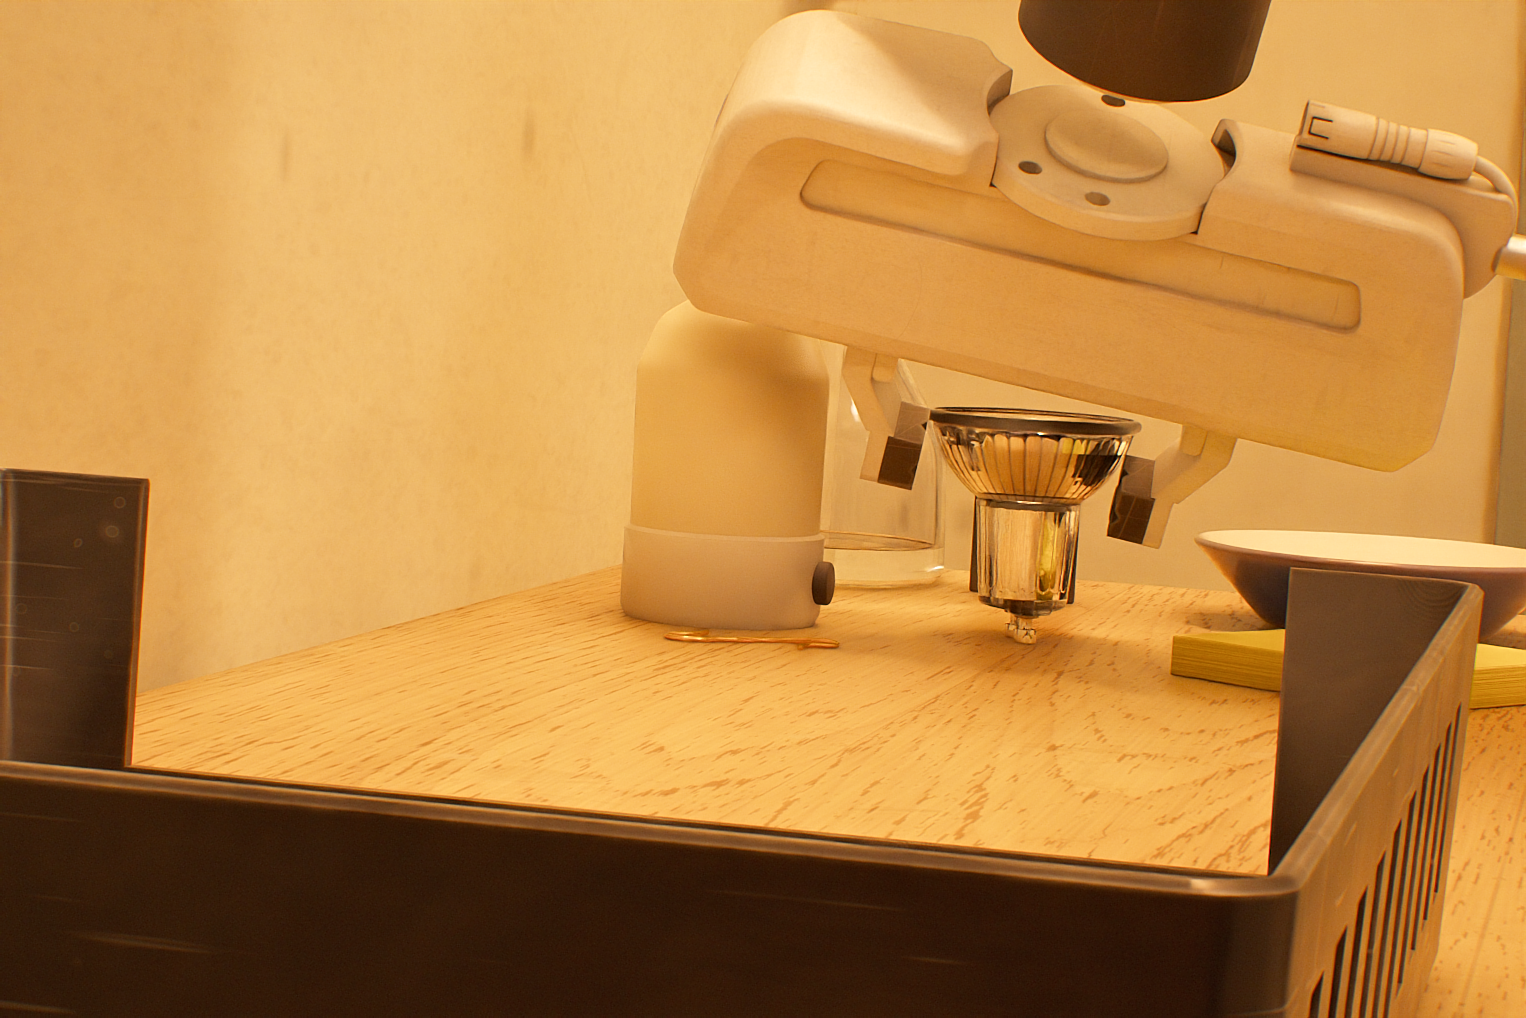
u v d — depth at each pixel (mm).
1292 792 580
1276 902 289
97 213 805
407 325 1008
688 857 296
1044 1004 290
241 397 895
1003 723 842
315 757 729
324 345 947
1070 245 942
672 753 764
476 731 779
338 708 802
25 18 763
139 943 308
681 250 957
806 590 1014
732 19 1323
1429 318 935
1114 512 1000
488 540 1092
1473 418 1470
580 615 1017
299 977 305
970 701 878
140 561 625
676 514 1005
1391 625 576
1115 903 288
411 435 1018
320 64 929
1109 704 888
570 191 1146
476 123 1053
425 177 1013
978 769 767
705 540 1001
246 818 305
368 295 976
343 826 303
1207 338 948
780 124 923
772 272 957
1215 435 974
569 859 298
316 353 942
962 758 781
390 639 934
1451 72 1464
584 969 299
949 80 939
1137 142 942
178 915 307
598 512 1203
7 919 311
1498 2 1458
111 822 308
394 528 1010
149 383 840
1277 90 1481
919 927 292
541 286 1124
